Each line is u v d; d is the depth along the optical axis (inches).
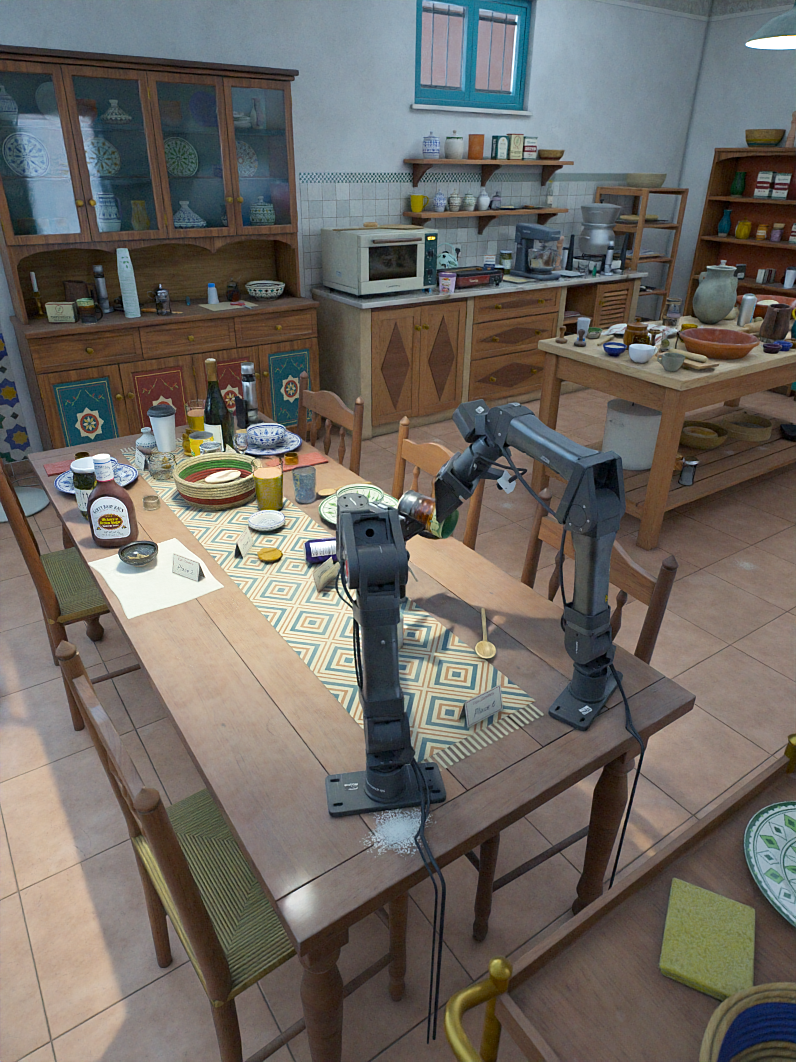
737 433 161.41
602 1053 29.27
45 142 136.40
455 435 184.14
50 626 80.70
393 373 176.78
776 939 33.67
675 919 33.83
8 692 94.25
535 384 208.06
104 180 135.32
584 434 186.08
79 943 64.43
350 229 166.62
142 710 91.53
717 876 36.60
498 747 47.58
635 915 34.64
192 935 40.53
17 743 86.13
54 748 85.49
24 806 77.85
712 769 83.92
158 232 143.27
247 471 84.47
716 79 223.95
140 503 80.12
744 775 83.21
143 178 144.24
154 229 153.59
